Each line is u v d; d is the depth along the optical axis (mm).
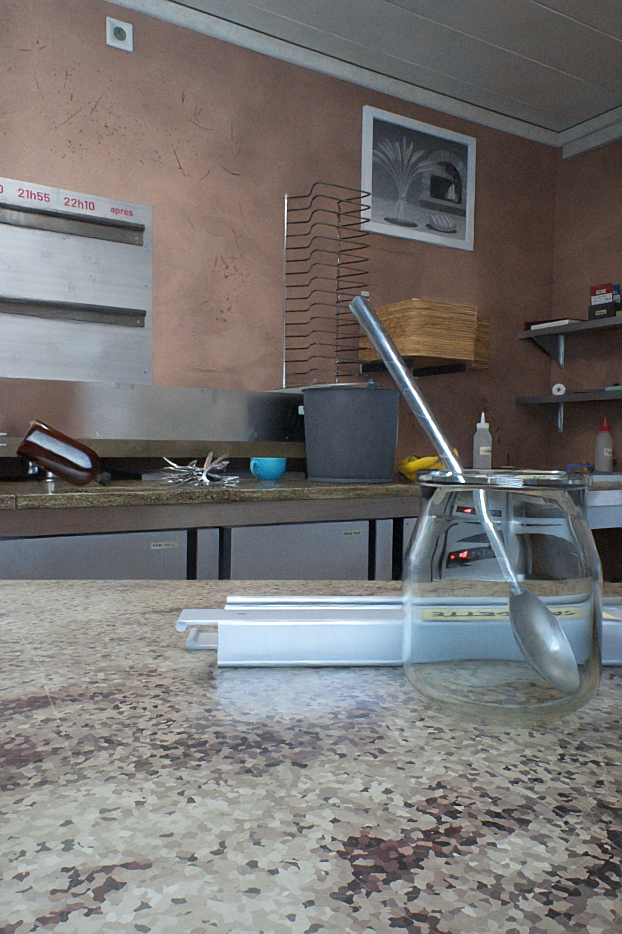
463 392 3241
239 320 2668
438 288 3148
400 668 297
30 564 1553
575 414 3404
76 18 2347
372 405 2094
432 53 2765
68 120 2342
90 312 2382
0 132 2242
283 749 217
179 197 2537
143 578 1680
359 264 2933
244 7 2496
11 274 2266
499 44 2703
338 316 2795
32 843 167
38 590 444
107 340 2423
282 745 220
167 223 2518
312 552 1913
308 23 2581
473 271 3247
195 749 217
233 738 225
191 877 154
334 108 2849
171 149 2518
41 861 160
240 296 2667
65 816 178
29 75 2280
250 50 2659
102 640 334
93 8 2373
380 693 267
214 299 2615
